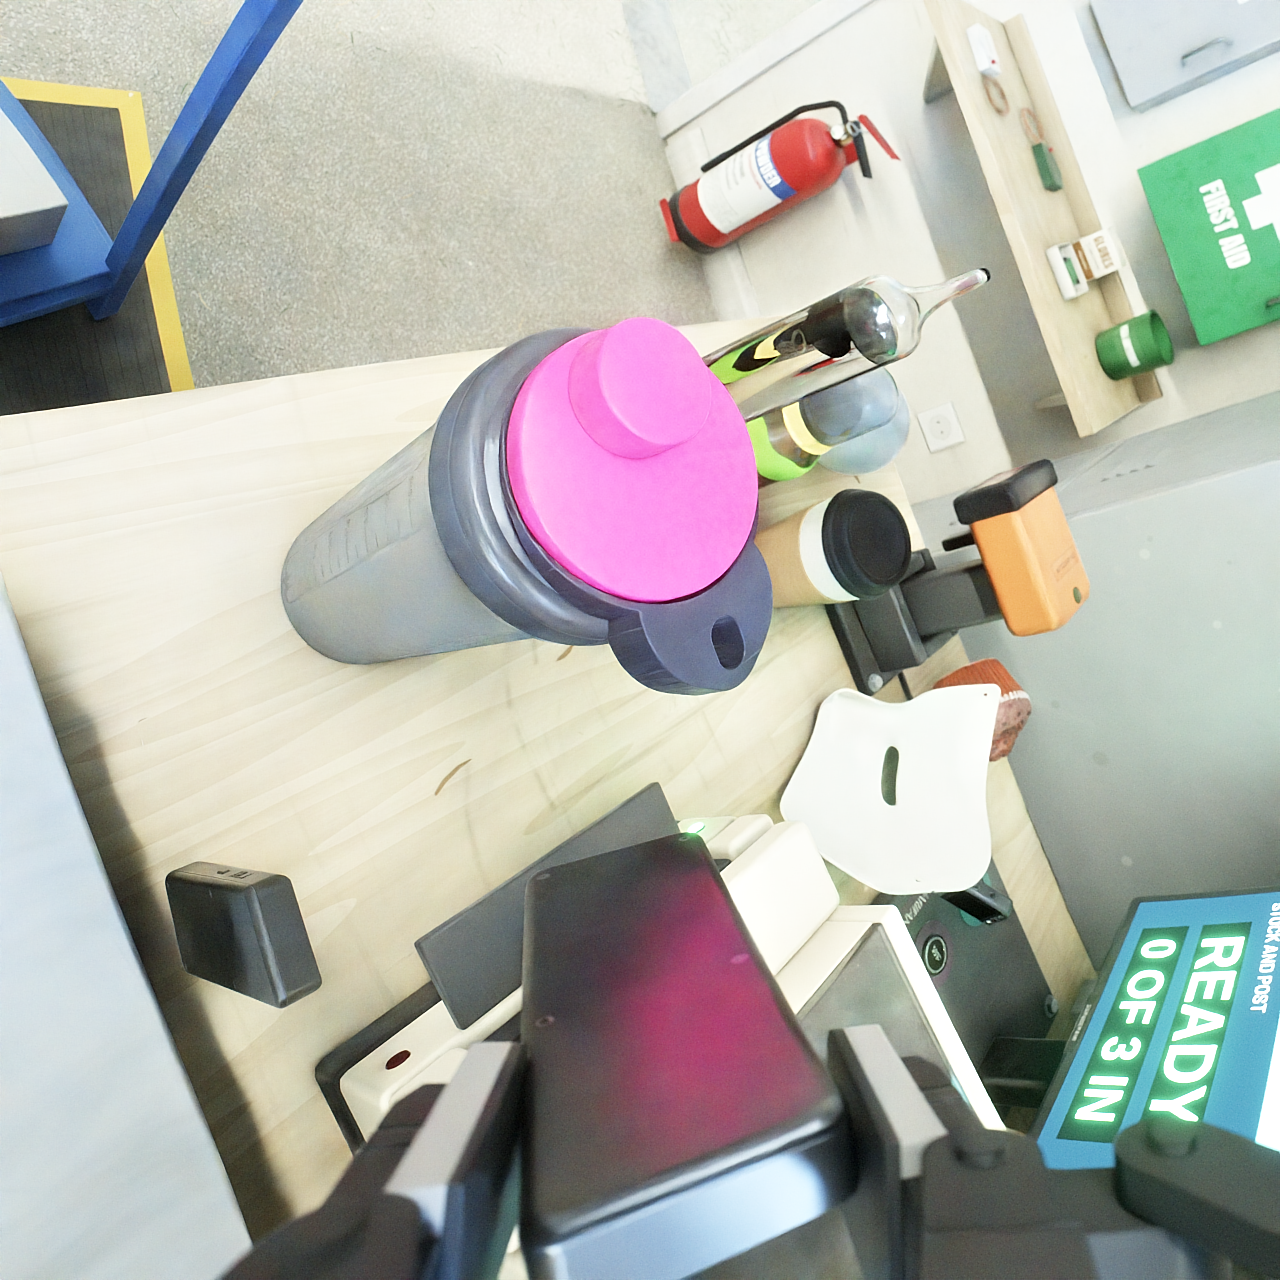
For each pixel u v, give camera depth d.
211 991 0.206
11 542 0.199
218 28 0.943
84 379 0.722
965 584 0.542
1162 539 0.649
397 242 1.149
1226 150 1.218
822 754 0.493
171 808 0.215
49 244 0.634
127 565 0.226
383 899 0.265
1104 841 0.707
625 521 0.206
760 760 0.462
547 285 1.388
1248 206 1.217
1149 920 0.544
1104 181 1.421
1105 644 0.680
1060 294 1.259
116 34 0.818
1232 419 0.921
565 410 0.200
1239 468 0.629
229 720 0.240
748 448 0.255
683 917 0.121
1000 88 1.288
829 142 1.476
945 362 1.581
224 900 0.178
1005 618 0.518
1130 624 0.669
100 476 0.225
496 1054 0.078
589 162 1.553
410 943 0.267
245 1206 0.197
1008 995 0.547
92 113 0.778
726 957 0.109
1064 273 1.252
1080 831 0.714
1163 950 0.508
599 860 0.145
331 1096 0.212
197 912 0.191
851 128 1.460
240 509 0.267
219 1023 0.205
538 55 1.501
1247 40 1.242
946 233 1.545
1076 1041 0.450
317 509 0.295
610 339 0.203
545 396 0.196
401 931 0.266
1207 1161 0.066
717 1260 0.065
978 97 1.220
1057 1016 0.612
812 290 1.673
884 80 1.551
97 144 0.778
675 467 0.227
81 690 0.204
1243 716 0.644
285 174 1.005
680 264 1.702
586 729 0.374
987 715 0.573
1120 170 1.408
